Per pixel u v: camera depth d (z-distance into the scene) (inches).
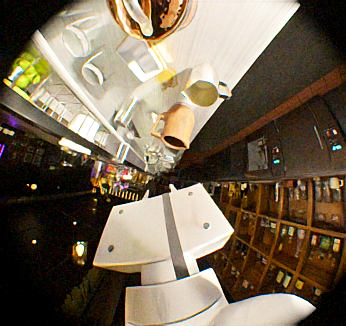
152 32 2.16
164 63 6.41
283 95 21.59
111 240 2.22
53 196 72.19
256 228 37.67
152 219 3.07
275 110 29.85
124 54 4.93
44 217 40.89
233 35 3.35
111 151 11.46
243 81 24.42
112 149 11.56
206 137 73.67
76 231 58.14
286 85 17.62
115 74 7.96
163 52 5.80
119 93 11.35
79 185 181.45
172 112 11.53
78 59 3.96
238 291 25.98
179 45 5.07
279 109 28.26
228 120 48.43
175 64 7.05
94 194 190.79
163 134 11.48
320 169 13.62
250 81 23.29
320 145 13.95
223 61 5.81
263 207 41.62
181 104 12.06
